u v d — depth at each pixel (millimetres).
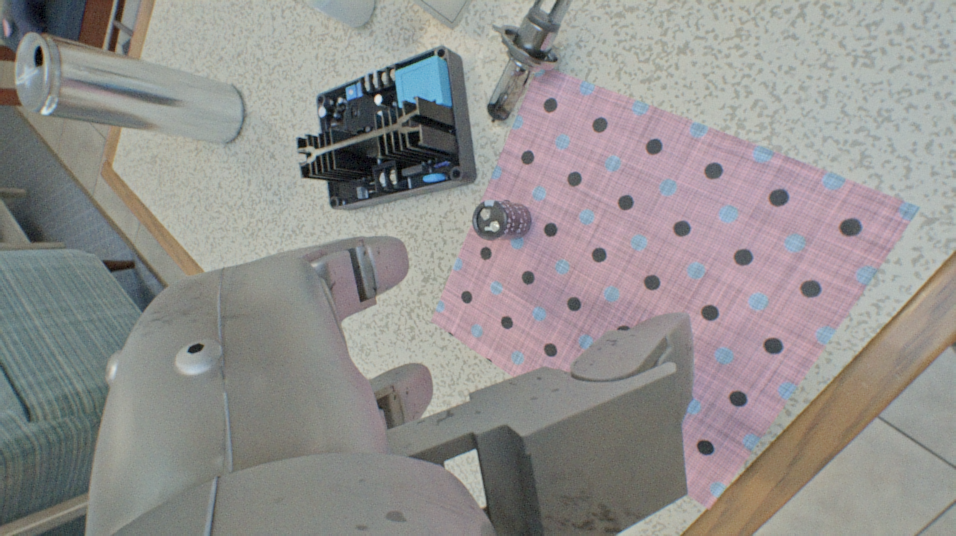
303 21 415
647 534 306
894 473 833
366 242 179
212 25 475
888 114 233
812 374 256
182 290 90
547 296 325
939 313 229
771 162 257
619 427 83
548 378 95
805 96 249
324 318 83
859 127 239
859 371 246
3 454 1132
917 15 224
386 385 181
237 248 481
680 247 283
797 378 259
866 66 235
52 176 2312
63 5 1172
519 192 329
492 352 348
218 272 102
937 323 229
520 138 325
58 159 2261
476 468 364
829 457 255
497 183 336
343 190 388
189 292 88
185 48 499
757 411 269
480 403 89
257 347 70
